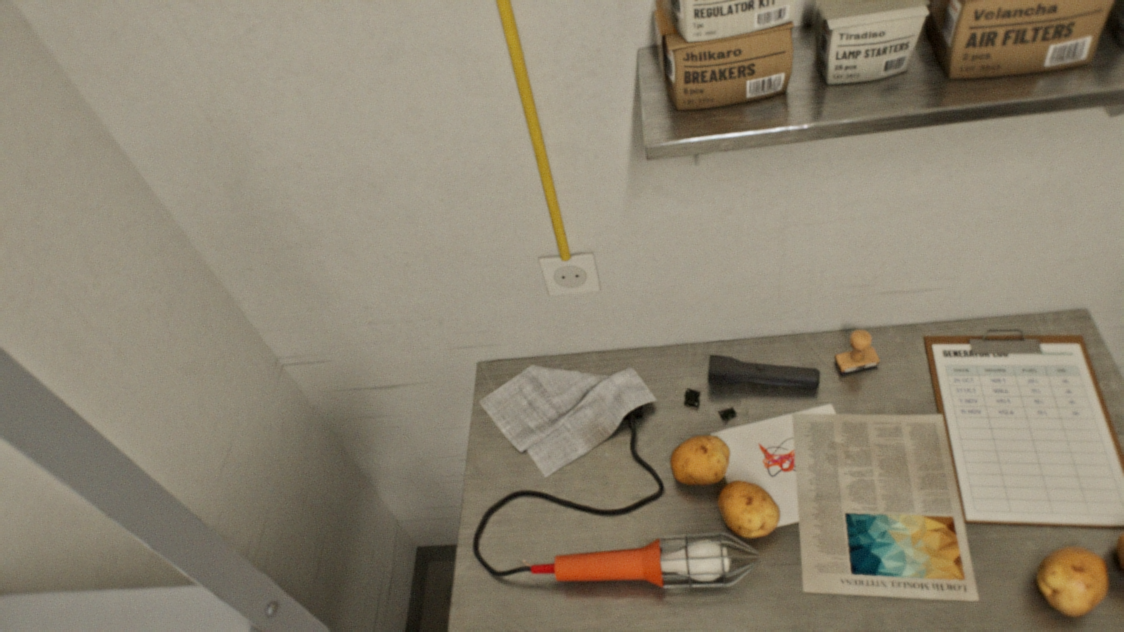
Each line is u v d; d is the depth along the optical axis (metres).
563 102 1.002
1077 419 1.159
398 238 1.191
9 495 0.844
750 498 1.094
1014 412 1.182
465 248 1.205
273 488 1.374
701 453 1.151
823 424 1.225
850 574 1.078
